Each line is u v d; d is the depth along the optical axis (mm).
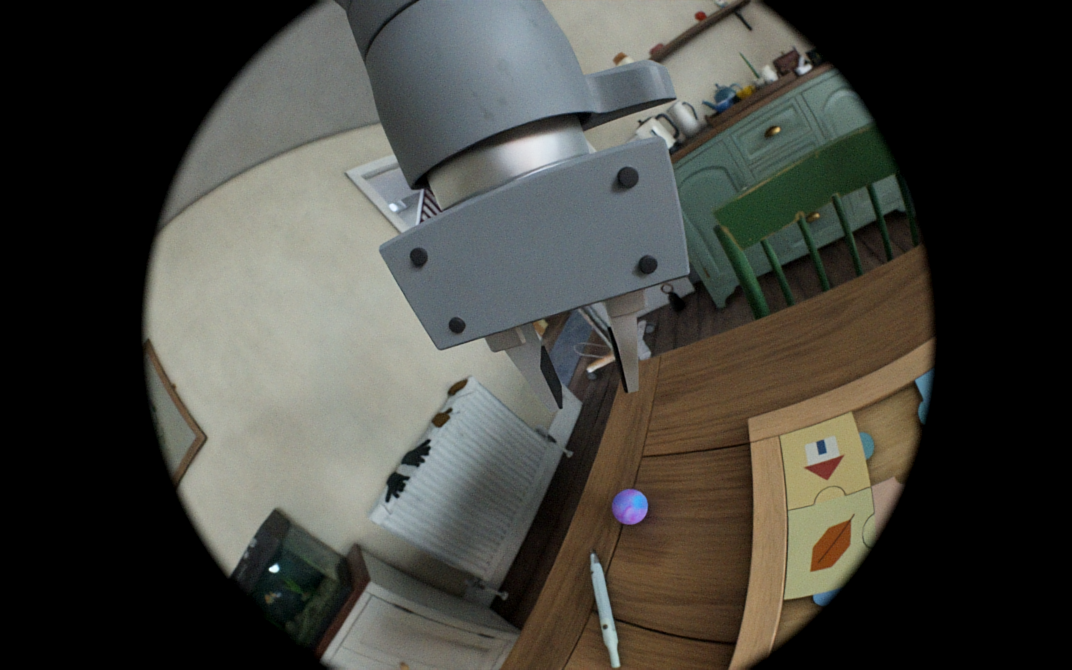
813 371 201
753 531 145
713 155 996
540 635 186
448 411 988
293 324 920
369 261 1232
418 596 660
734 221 331
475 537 995
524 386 1596
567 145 75
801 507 128
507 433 1288
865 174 180
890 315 145
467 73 52
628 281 88
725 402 269
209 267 682
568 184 73
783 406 208
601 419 1568
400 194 2751
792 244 1052
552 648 166
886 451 94
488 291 92
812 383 195
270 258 901
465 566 914
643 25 942
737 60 861
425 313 98
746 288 371
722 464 220
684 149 1031
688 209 1218
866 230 814
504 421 1298
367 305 1167
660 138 65
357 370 1053
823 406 164
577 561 244
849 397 146
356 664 354
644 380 404
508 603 928
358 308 1134
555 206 77
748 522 161
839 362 180
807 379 202
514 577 1045
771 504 149
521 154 70
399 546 888
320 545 658
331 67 789
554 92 60
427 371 1262
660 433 308
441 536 915
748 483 186
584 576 223
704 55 932
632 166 69
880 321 154
